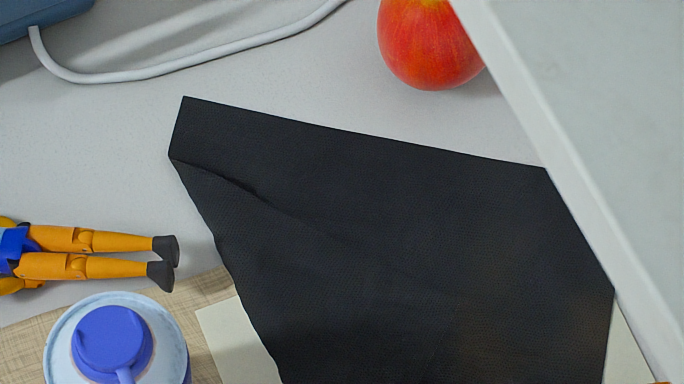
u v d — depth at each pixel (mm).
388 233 920
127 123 944
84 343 734
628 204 449
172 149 935
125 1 974
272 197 927
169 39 965
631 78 463
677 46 468
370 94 955
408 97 955
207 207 917
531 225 924
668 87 463
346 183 931
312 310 898
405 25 909
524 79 464
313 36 969
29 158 933
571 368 893
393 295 905
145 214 923
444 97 956
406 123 949
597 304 907
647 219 447
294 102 952
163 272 871
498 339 898
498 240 920
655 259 443
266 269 903
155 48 963
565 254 918
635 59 466
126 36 965
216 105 948
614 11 472
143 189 928
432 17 903
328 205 925
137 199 926
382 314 900
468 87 959
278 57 963
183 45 964
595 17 471
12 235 886
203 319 899
